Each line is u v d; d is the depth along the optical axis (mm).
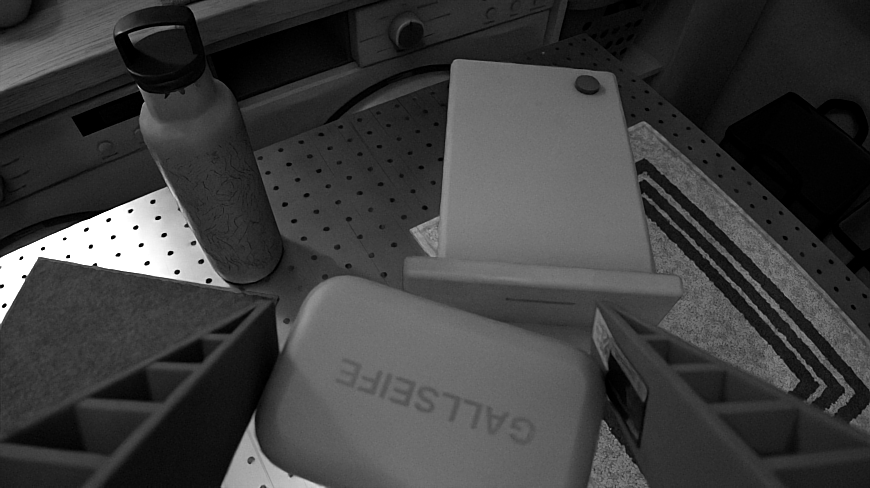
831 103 1213
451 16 818
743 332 492
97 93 612
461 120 523
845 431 72
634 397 108
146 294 501
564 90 554
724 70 1447
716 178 610
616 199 473
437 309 130
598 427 120
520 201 468
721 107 1561
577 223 456
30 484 68
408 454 114
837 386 460
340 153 614
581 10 1001
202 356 114
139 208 562
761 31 1339
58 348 465
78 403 83
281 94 774
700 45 1271
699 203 582
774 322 499
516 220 456
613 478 416
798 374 468
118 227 547
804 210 1091
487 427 117
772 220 577
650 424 100
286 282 516
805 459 66
